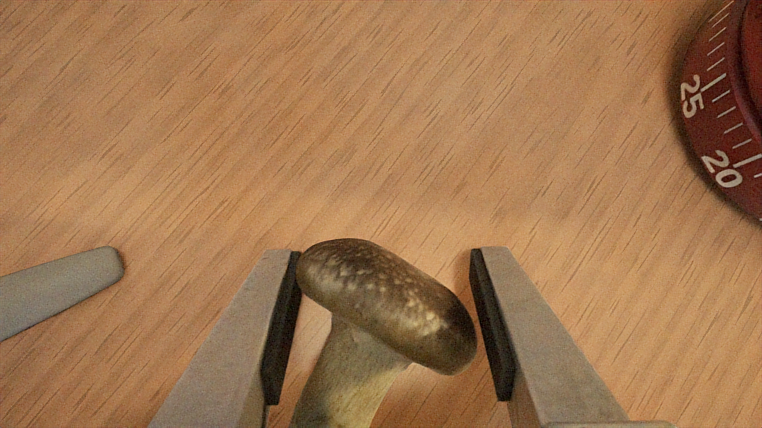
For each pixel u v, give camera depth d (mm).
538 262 116
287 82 121
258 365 75
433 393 108
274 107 120
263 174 116
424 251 115
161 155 116
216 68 121
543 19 129
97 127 116
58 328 106
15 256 109
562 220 118
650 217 120
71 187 113
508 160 121
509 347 80
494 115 123
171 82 120
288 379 107
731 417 111
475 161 120
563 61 127
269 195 115
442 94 123
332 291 81
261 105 120
